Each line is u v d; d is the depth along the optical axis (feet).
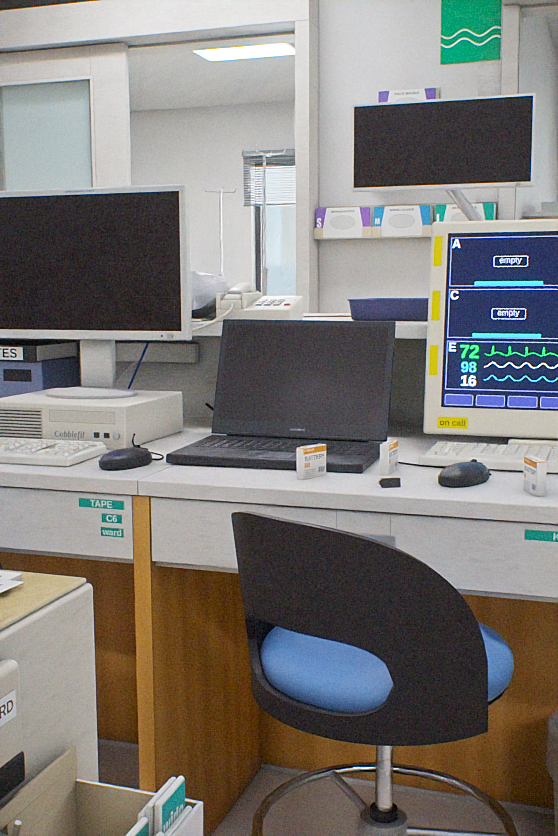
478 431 6.517
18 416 6.899
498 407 6.474
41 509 5.937
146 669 5.841
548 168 20.113
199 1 13.717
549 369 6.376
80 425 6.757
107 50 14.457
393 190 8.701
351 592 4.358
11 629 2.233
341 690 4.577
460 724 4.539
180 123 27.223
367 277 13.965
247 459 5.981
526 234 6.431
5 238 7.272
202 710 6.574
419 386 7.780
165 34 14.002
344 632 4.417
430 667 4.423
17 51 14.972
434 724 4.496
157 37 14.168
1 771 2.118
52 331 7.252
